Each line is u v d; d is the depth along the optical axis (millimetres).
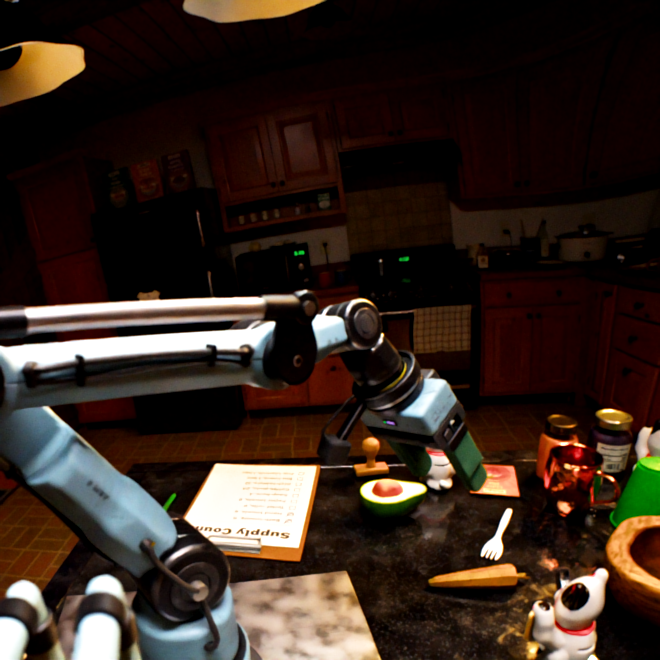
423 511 728
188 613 414
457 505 713
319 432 3117
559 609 380
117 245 3177
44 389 329
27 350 326
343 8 2133
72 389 335
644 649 383
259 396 3421
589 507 569
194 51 2710
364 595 611
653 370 1689
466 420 2724
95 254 3421
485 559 590
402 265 3042
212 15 474
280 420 3450
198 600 398
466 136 2281
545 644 386
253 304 320
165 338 354
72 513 371
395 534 701
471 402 2758
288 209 3256
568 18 2015
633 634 401
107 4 1597
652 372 1697
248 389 3425
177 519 448
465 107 2206
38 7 1683
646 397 1748
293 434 3190
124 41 2383
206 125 2945
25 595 236
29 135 3682
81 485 356
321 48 2606
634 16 1793
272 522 815
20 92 645
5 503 3341
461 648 484
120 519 373
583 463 598
